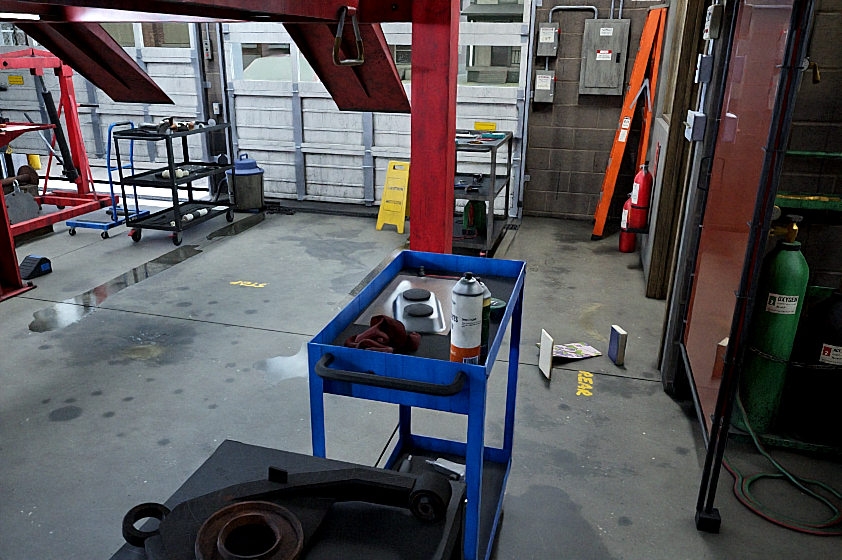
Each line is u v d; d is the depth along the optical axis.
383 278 1.975
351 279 4.550
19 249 5.119
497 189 5.098
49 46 3.954
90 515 2.234
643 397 3.044
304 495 1.013
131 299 4.140
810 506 2.325
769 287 2.462
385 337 1.543
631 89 5.188
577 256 5.127
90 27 3.639
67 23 3.739
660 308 4.106
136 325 3.756
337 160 6.653
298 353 3.438
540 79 5.818
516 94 5.939
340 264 4.863
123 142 7.261
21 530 2.160
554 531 2.187
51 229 5.592
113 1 2.157
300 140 6.656
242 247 5.245
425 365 1.413
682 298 2.934
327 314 3.946
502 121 6.083
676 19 4.820
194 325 3.766
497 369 3.293
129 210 5.881
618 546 2.125
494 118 6.086
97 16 3.334
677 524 2.227
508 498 2.346
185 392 3.036
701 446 2.671
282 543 0.916
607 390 3.103
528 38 5.757
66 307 4.000
